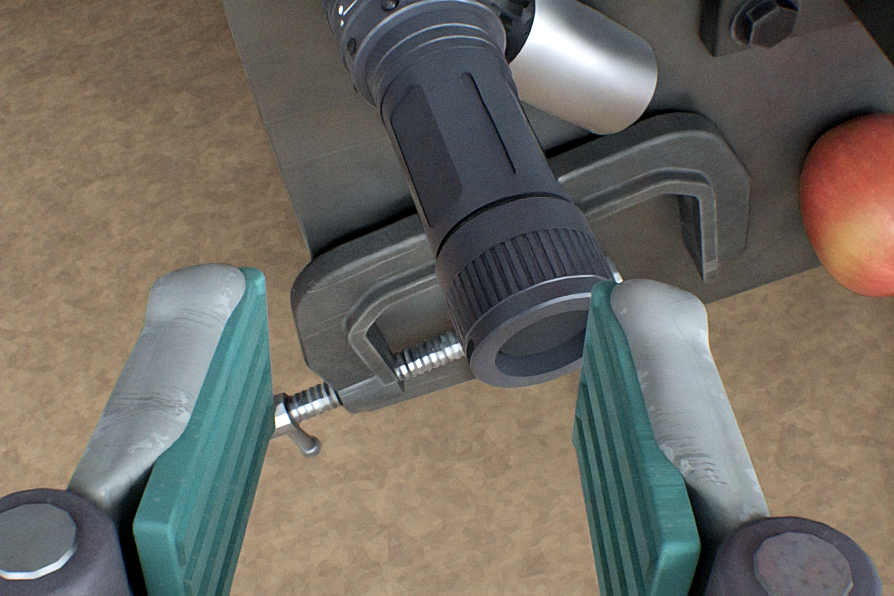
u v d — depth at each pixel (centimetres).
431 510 45.5
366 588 43.9
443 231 18.2
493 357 17.4
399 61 19.8
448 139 18.6
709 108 32.8
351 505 46.0
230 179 56.2
